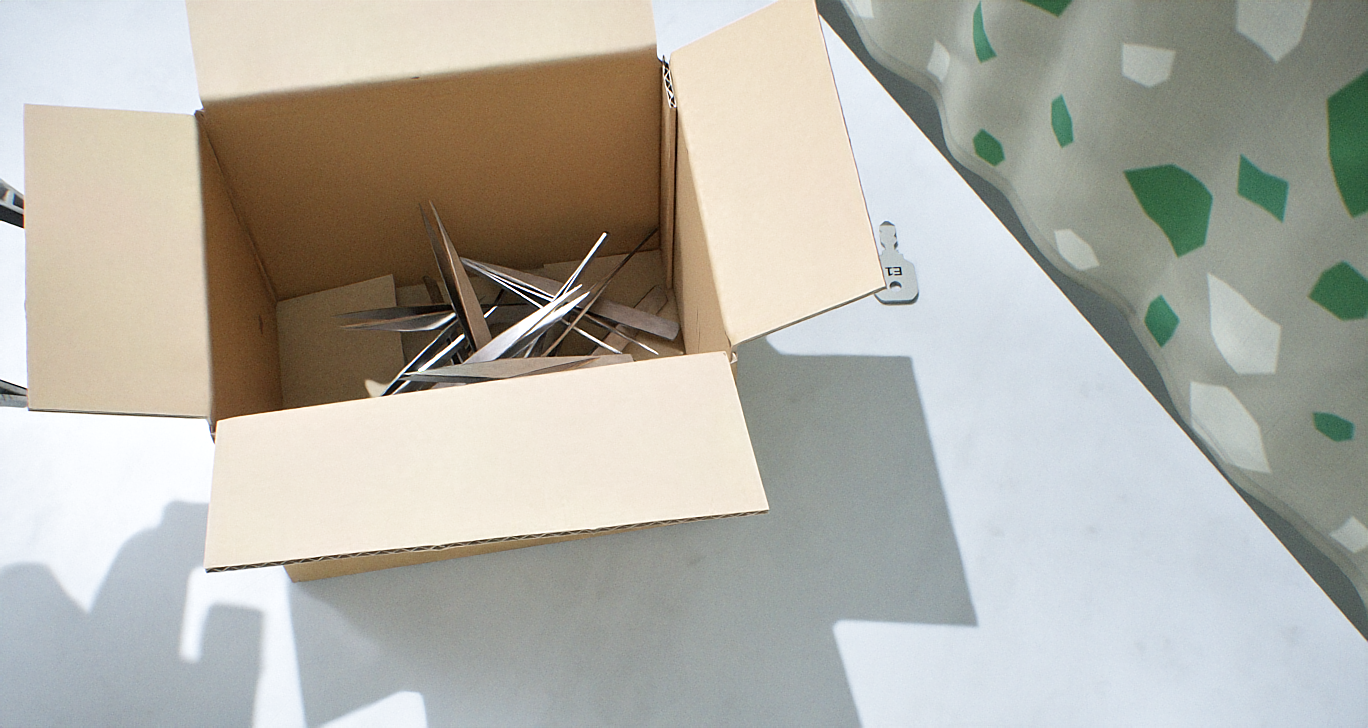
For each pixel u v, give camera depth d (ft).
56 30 2.795
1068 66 2.335
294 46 2.087
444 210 2.396
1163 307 2.467
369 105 2.139
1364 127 1.859
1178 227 2.345
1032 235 2.647
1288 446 2.311
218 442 1.845
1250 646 2.363
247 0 2.092
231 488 1.792
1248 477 2.439
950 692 2.322
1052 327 2.587
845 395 2.525
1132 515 2.449
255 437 1.848
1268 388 2.275
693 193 2.099
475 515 1.768
